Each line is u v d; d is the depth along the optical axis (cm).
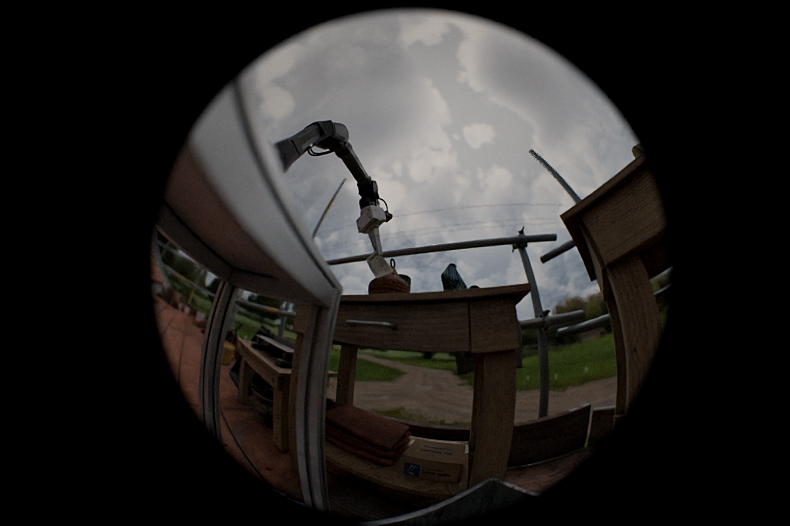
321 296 20.7
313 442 12.6
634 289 8.9
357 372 1250.9
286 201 10.2
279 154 16.8
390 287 47.3
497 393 22.1
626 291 10.3
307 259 15.9
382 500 14.3
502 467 12.3
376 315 36.0
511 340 24.7
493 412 20.3
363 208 55.9
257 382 47.6
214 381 12.0
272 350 61.7
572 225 21.6
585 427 18.5
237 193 5.2
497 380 23.5
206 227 10.7
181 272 3045.4
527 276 73.5
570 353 1445.5
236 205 5.4
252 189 6.4
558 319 52.1
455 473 16.4
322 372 19.8
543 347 53.5
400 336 31.9
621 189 10.0
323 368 20.3
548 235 72.2
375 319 35.5
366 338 33.8
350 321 32.5
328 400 59.8
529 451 24.8
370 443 26.9
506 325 26.4
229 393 37.2
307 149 29.8
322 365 20.1
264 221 8.3
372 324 30.7
